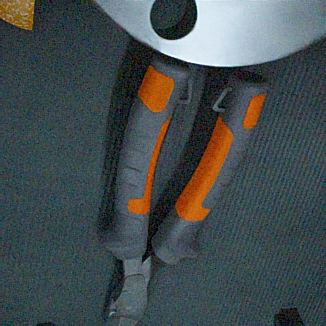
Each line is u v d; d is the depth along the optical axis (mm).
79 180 311
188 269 360
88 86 287
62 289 343
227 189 338
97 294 352
